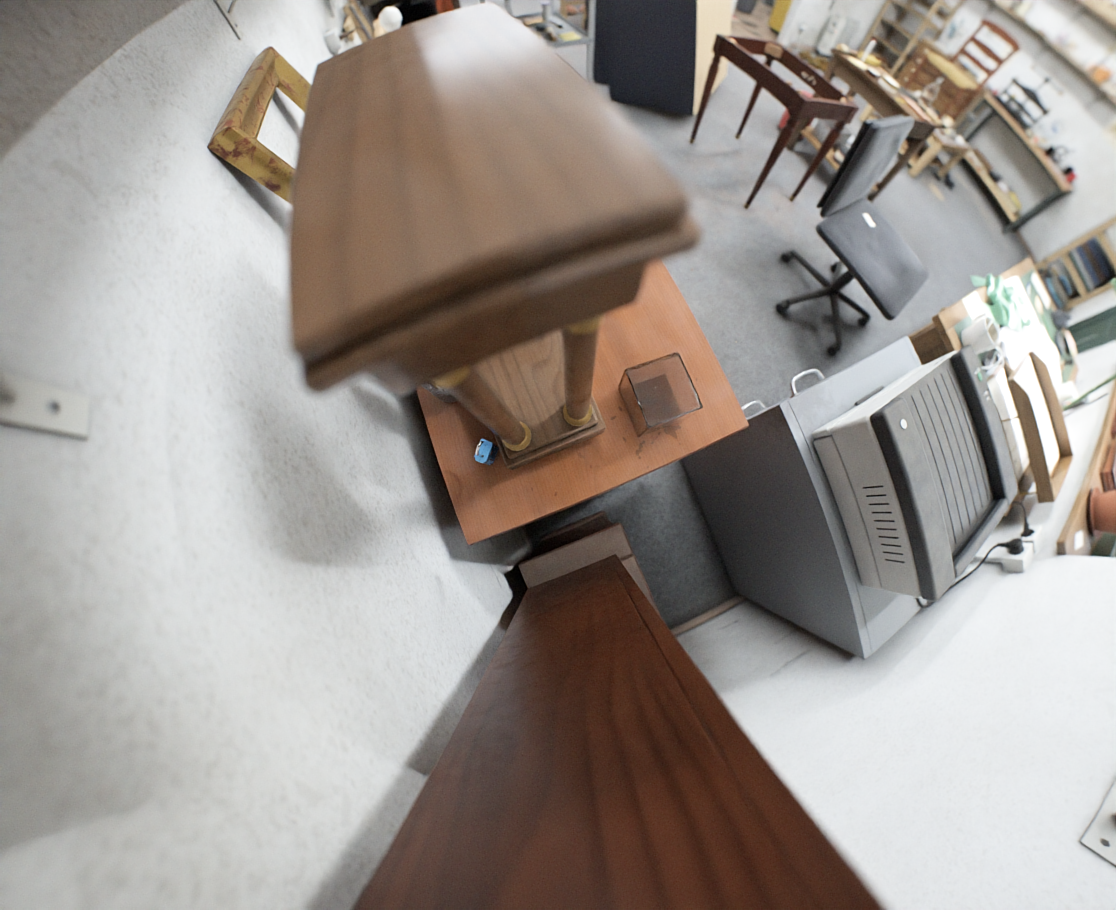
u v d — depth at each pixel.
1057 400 0.416
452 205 0.094
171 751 0.052
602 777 0.133
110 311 0.092
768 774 0.094
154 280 0.128
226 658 0.114
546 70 0.112
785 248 1.514
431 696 0.290
